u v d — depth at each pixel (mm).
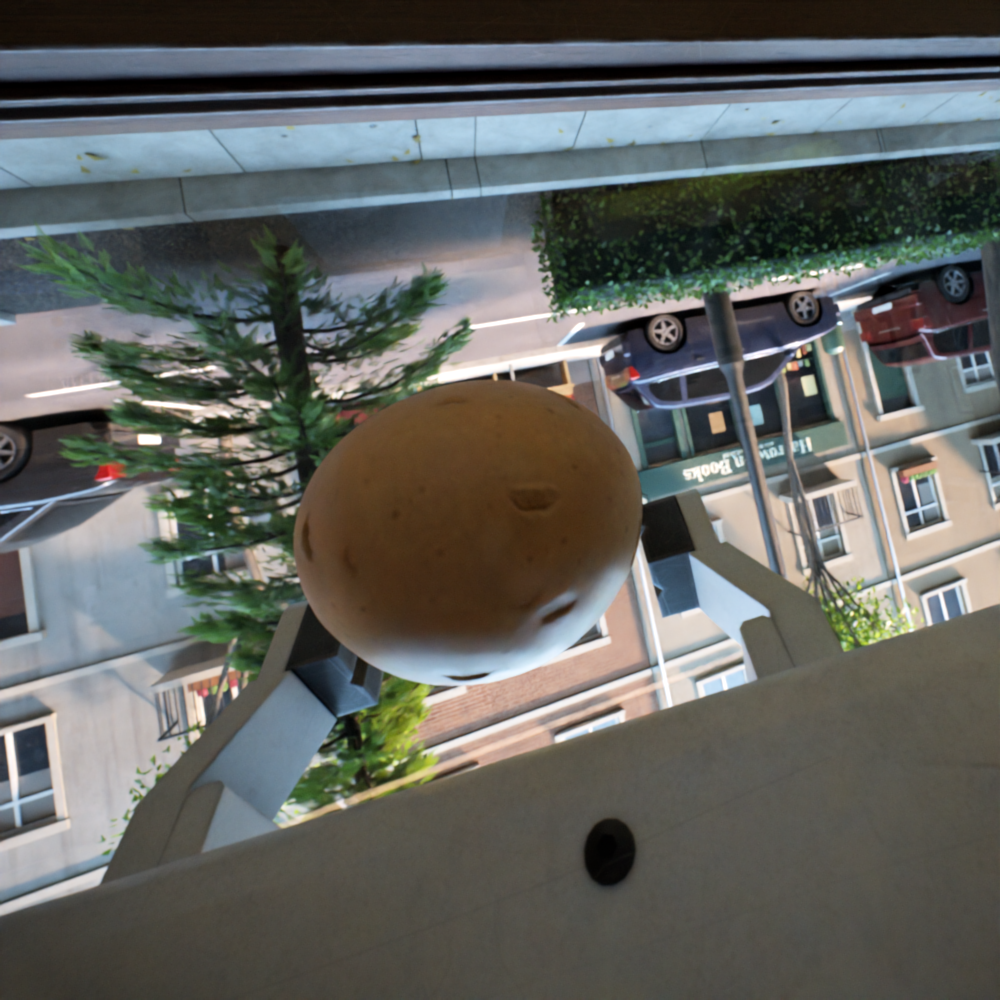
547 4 292
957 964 52
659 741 73
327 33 260
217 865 71
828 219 2967
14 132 273
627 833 64
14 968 65
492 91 319
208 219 2030
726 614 107
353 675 109
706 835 64
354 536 75
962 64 400
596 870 62
